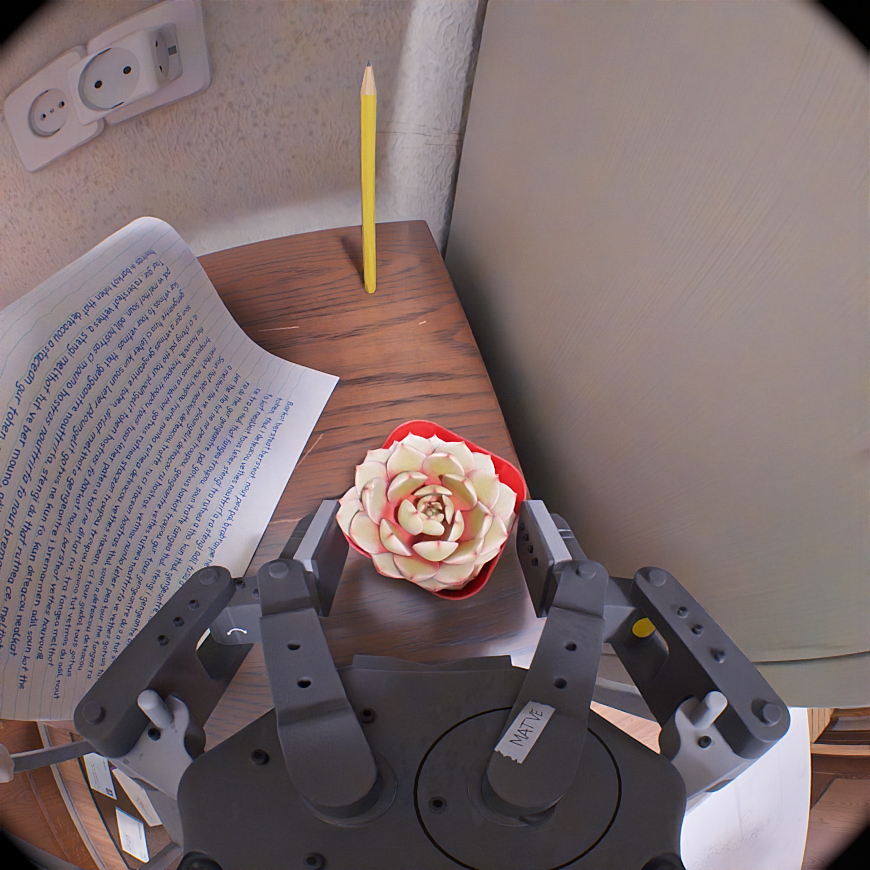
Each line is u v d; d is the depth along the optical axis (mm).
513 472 140
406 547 113
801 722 100
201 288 160
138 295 117
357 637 151
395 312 232
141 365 122
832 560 53
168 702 51
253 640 84
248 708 130
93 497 103
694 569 107
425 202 286
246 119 175
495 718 52
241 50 126
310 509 175
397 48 156
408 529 114
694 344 96
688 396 103
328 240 261
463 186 246
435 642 154
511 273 210
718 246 76
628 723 768
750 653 77
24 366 65
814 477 60
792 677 60
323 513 117
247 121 177
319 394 201
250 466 179
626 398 135
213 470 168
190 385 157
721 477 93
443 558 111
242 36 116
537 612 101
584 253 139
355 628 153
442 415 203
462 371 217
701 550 103
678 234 89
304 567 95
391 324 227
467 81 187
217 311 174
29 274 183
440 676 61
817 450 59
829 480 55
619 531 152
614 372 140
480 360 222
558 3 78
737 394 83
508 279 215
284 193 243
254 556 162
